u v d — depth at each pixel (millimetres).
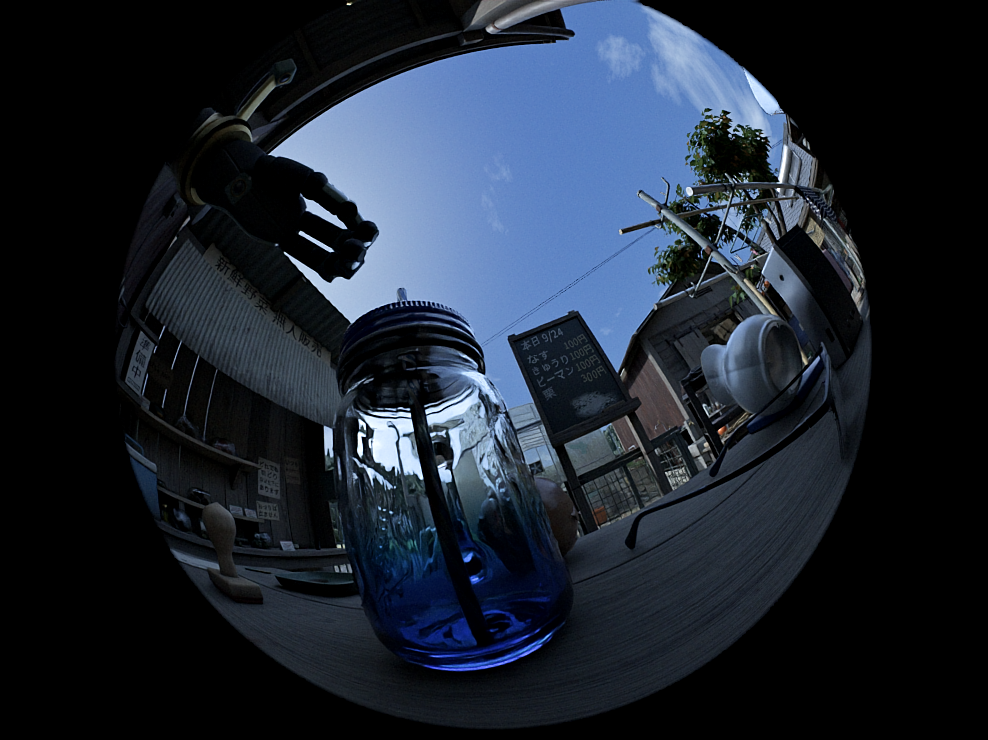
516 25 455
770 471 75
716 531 68
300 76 529
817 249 83
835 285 67
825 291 76
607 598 66
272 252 1152
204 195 63
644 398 5286
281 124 737
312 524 1404
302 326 1611
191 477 615
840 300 62
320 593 126
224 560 66
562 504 156
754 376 127
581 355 1260
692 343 4199
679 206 2668
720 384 186
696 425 3546
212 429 929
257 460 1215
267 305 1298
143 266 258
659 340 4501
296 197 113
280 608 67
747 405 138
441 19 492
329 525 1394
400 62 702
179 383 745
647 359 4622
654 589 55
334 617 79
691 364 4018
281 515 1179
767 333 123
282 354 1305
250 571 150
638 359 5001
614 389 1134
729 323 5558
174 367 723
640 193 1063
